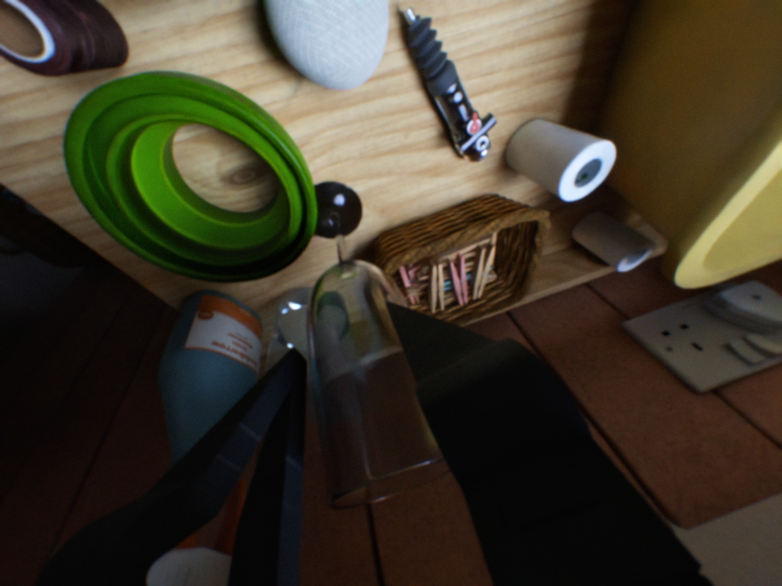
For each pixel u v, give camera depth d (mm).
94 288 661
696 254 183
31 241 609
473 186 261
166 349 215
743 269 228
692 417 242
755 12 134
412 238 242
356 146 207
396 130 206
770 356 250
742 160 139
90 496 313
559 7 180
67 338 541
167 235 163
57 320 597
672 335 284
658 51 181
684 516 204
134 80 108
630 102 208
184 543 154
